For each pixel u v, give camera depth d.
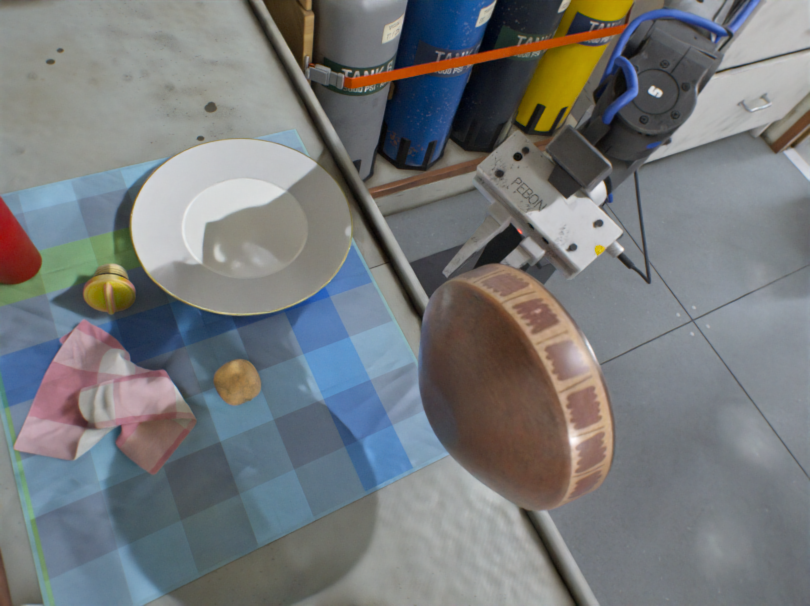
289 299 0.684
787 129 1.925
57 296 0.654
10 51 0.805
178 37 0.879
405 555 0.597
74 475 0.573
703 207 1.791
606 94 0.400
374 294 0.733
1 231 0.579
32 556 0.535
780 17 1.292
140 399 0.598
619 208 1.720
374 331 0.709
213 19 0.911
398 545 0.600
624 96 0.381
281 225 0.746
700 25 0.454
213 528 0.574
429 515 0.620
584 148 0.385
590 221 0.449
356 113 1.207
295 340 0.684
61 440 0.584
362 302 0.725
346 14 1.004
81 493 0.566
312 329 0.695
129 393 0.593
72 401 0.603
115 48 0.844
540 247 0.455
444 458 0.653
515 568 0.612
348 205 0.761
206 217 0.731
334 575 0.576
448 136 1.473
